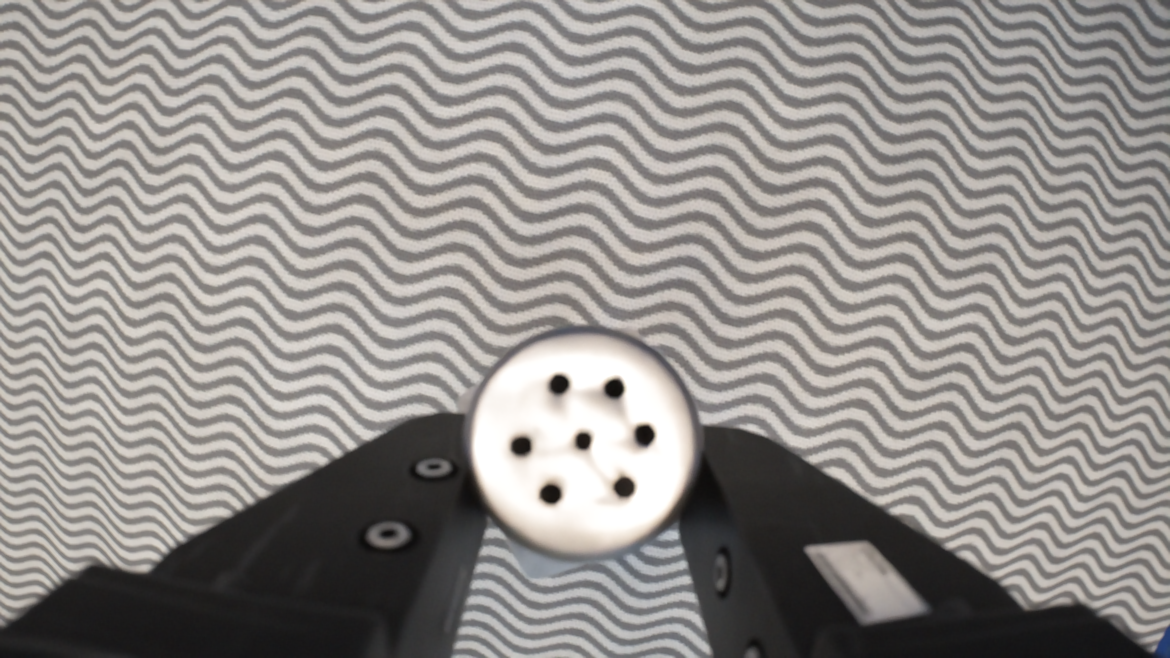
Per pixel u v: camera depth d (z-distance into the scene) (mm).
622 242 256
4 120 251
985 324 258
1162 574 279
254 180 255
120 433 275
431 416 119
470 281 260
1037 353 260
